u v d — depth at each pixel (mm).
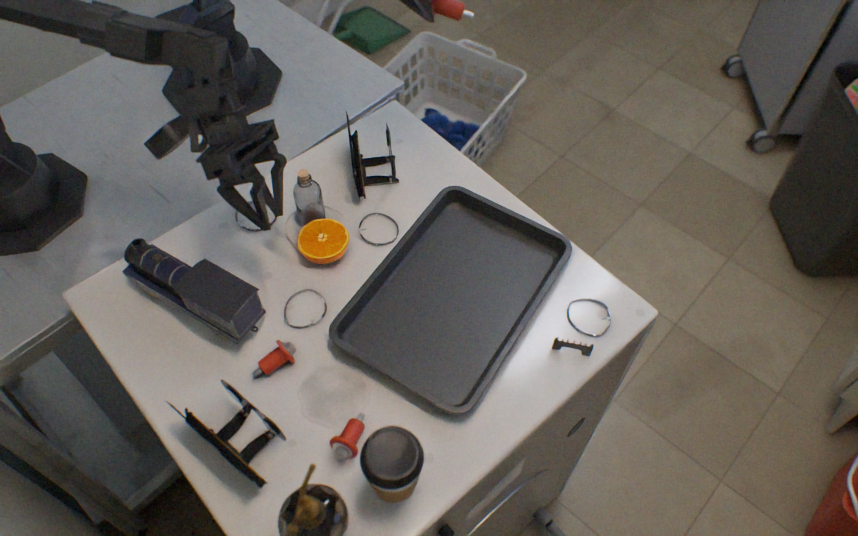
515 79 2152
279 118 1239
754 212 2144
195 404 843
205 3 1112
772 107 2200
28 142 1193
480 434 827
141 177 1151
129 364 872
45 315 993
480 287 945
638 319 925
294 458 806
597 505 1614
